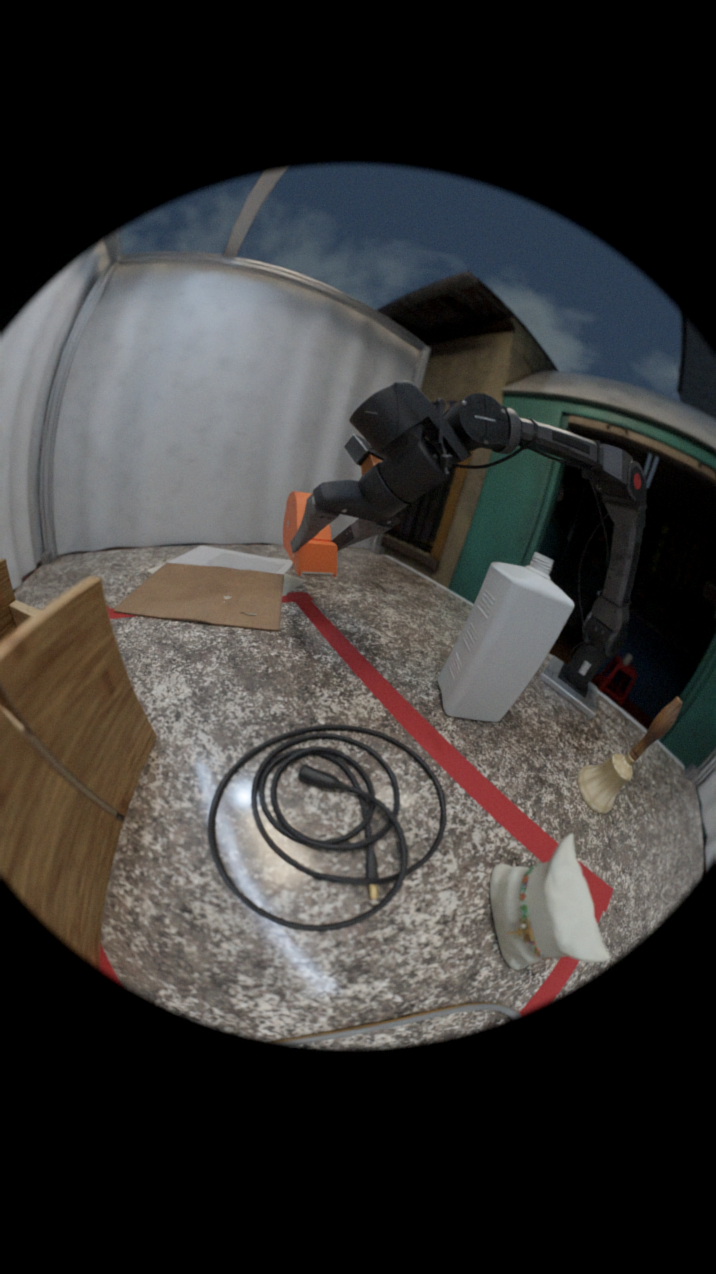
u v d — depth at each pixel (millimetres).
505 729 256
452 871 106
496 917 58
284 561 608
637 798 117
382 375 611
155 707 179
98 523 400
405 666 342
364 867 110
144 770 124
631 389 476
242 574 479
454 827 143
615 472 167
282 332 391
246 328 338
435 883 98
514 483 1186
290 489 675
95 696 86
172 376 328
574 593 3063
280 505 687
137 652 226
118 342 171
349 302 367
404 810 157
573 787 167
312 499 249
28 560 232
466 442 200
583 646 340
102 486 369
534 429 175
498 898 71
